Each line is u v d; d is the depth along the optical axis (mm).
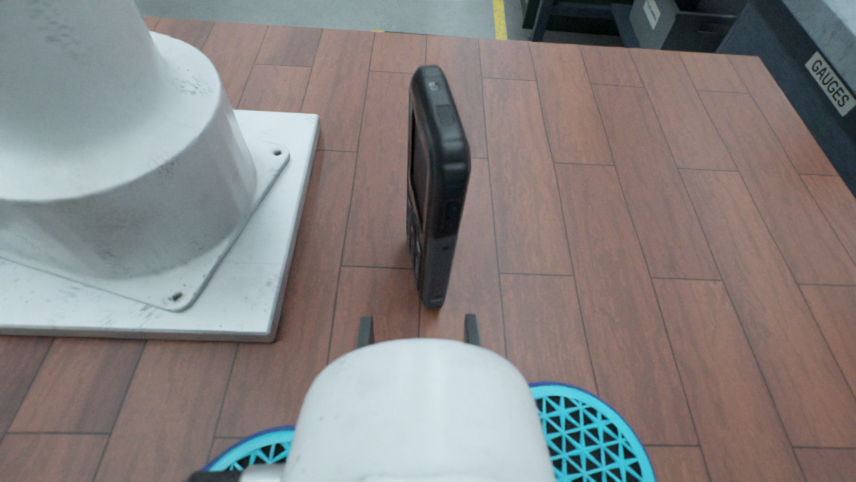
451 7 2078
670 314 269
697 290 280
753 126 375
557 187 322
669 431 231
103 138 191
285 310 254
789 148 362
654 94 391
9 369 227
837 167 462
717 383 247
